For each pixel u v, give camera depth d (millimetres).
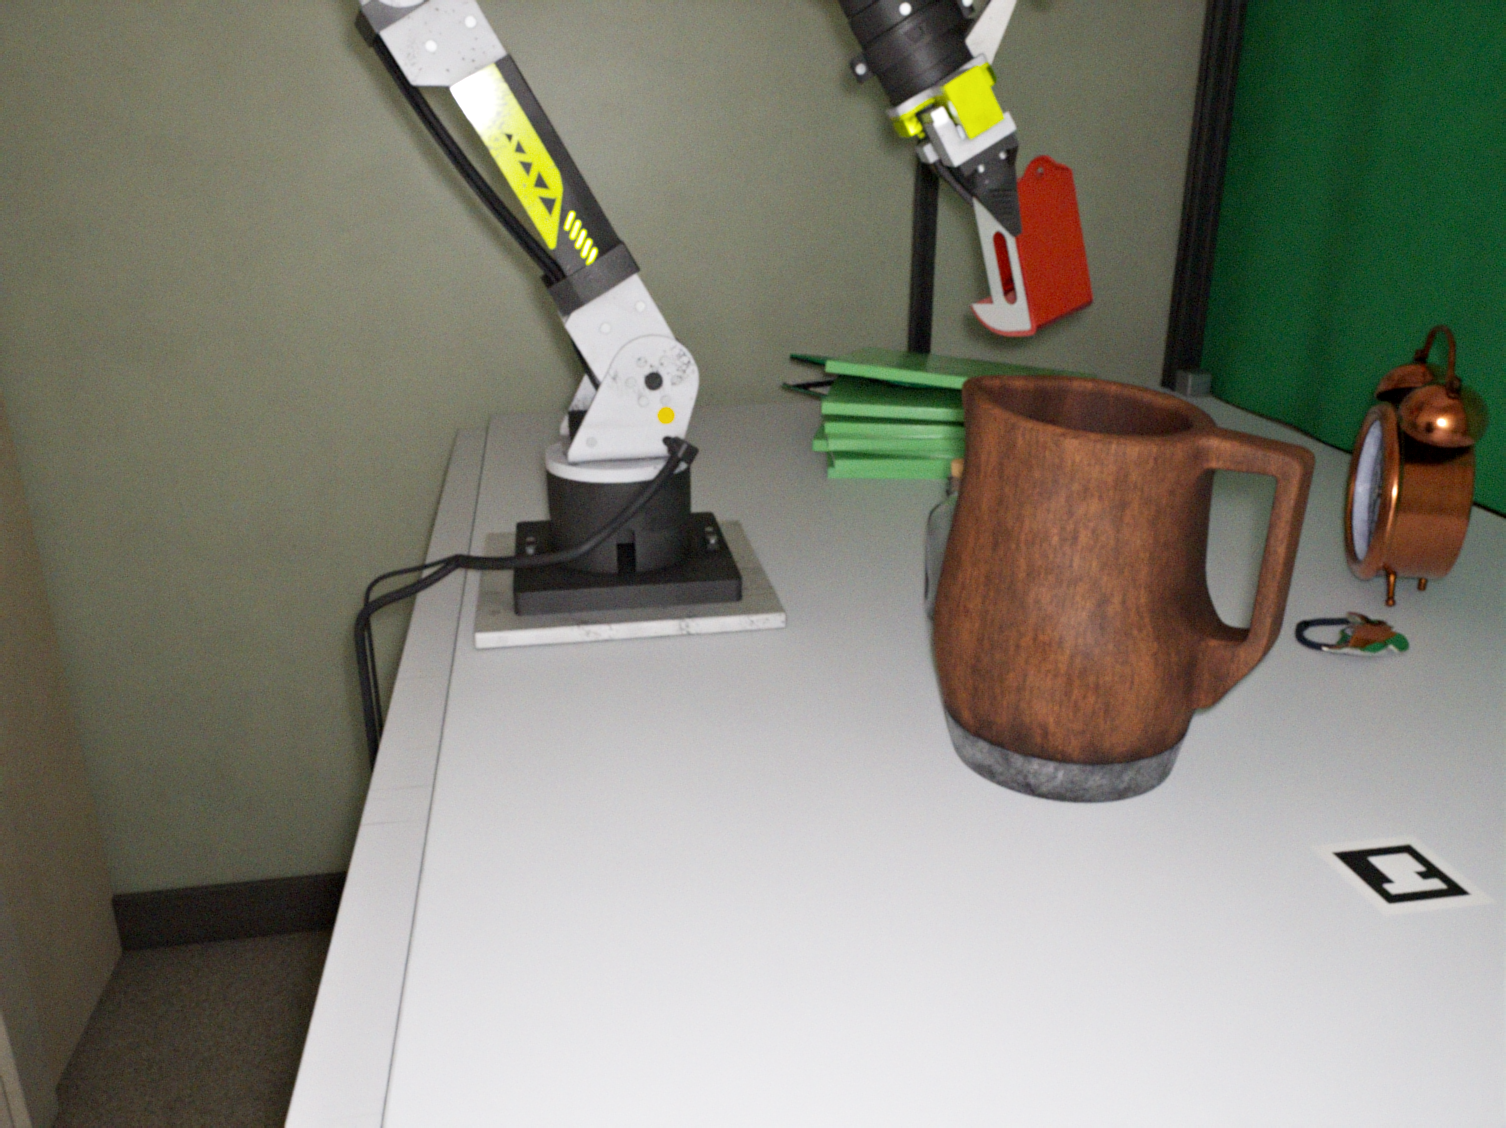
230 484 1398
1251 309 1287
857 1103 393
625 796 570
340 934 480
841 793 571
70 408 1341
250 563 1434
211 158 1280
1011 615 536
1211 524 943
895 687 677
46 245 1282
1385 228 1080
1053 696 534
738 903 492
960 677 565
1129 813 555
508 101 676
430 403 1405
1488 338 971
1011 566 533
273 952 1564
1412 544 756
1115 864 517
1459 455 742
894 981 448
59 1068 1363
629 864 518
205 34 1240
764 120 1361
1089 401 592
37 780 1350
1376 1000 438
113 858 1533
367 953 469
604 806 561
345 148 1298
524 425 1252
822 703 659
